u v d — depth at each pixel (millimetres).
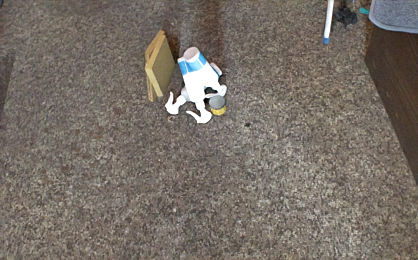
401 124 1243
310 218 1212
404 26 794
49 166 1375
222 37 1545
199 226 1235
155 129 1398
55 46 1610
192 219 1246
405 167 1251
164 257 1203
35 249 1251
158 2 1658
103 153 1376
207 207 1259
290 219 1217
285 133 1343
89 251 1233
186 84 1364
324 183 1255
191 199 1275
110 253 1224
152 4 1657
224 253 1192
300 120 1359
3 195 1343
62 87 1516
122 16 1644
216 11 1606
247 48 1511
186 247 1210
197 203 1267
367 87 1389
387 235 1166
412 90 1135
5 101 1515
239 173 1297
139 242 1230
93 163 1362
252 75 1456
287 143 1327
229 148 1339
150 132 1394
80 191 1323
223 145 1346
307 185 1258
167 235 1232
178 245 1215
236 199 1261
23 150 1413
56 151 1398
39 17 1692
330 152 1298
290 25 1540
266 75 1450
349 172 1263
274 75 1447
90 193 1317
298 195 1247
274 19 1560
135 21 1625
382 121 1328
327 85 1408
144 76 1501
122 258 1214
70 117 1454
